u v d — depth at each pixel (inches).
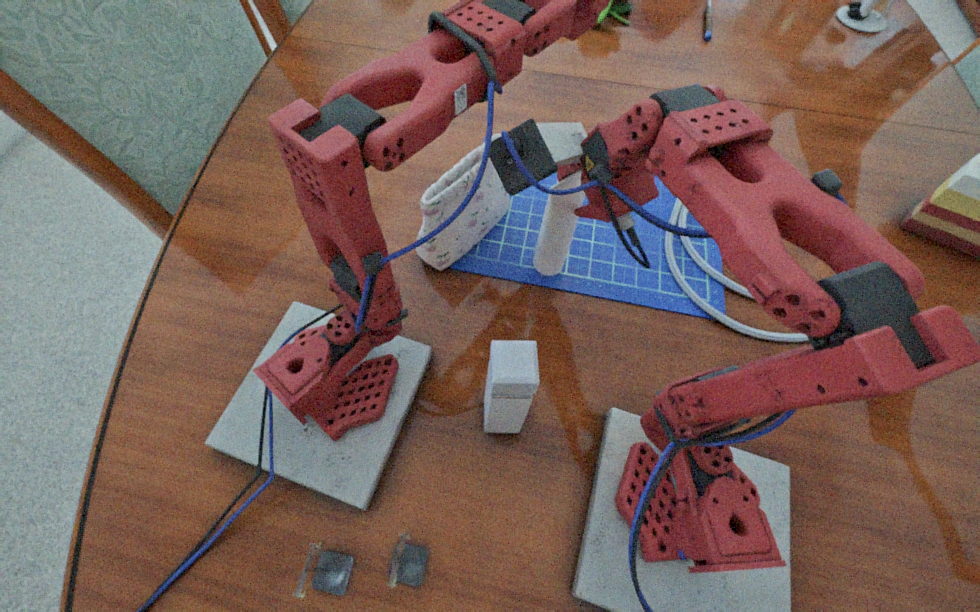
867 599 14.30
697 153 9.45
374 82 10.87
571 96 26.70
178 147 26.93
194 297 19.68
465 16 11.47
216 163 23.76
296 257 20.77
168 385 17.68
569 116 25.80
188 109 27.20
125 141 24.36
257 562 14.71
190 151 27.67
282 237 21.34
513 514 15.46
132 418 17.02
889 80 27.65
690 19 30.91
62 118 22.16
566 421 17.07
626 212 13.67
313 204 11.22
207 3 27.63
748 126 9.61
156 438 16.66
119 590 14.30
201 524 15.25
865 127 25.49
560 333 18.91
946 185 19.99
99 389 48.33
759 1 32.12
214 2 28.07
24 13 20.03
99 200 61.64
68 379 48.86
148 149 25.42
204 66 27.84
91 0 22.16
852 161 24.12
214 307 19.43
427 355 17.66
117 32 23.30
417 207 22.32
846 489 15.93
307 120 9.72
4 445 45.36
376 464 15.58
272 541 15.01
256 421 16.30
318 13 31.00
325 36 29.63
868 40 29.78
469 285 20.07
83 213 60.48
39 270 55.88
